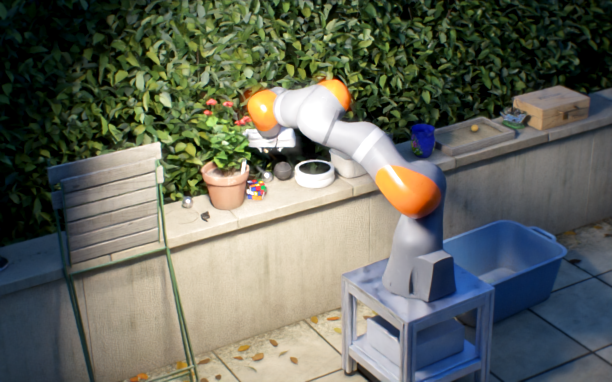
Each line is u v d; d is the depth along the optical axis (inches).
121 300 146.42
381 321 145.86
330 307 166.87
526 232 172.44
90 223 137.34
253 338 160.43
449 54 182.72
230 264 153.75
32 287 138.62
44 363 143.79
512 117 177.72
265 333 161.52
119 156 136.49
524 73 191.47
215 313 155.62
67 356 145.26
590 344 156.69
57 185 155.22
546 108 175.73
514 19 186.10
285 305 161.96
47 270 137.82
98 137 160.07
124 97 155.94
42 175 157.66
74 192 134.09
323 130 135.42
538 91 183.23
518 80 192.63
